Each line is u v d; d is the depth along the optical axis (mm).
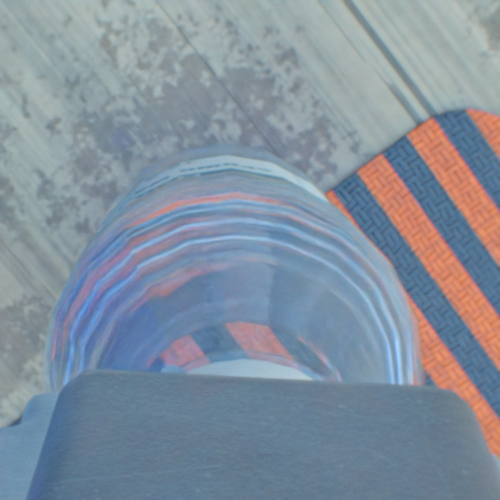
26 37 342
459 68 343
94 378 99
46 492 83
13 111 346
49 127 347
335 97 345
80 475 85
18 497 140
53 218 352
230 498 82
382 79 344
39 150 348
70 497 82
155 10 340
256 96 345
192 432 91
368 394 98
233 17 341
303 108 346
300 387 99
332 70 343
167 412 94
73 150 348
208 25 341
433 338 357
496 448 363
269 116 346
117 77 344
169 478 84
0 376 361
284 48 342
